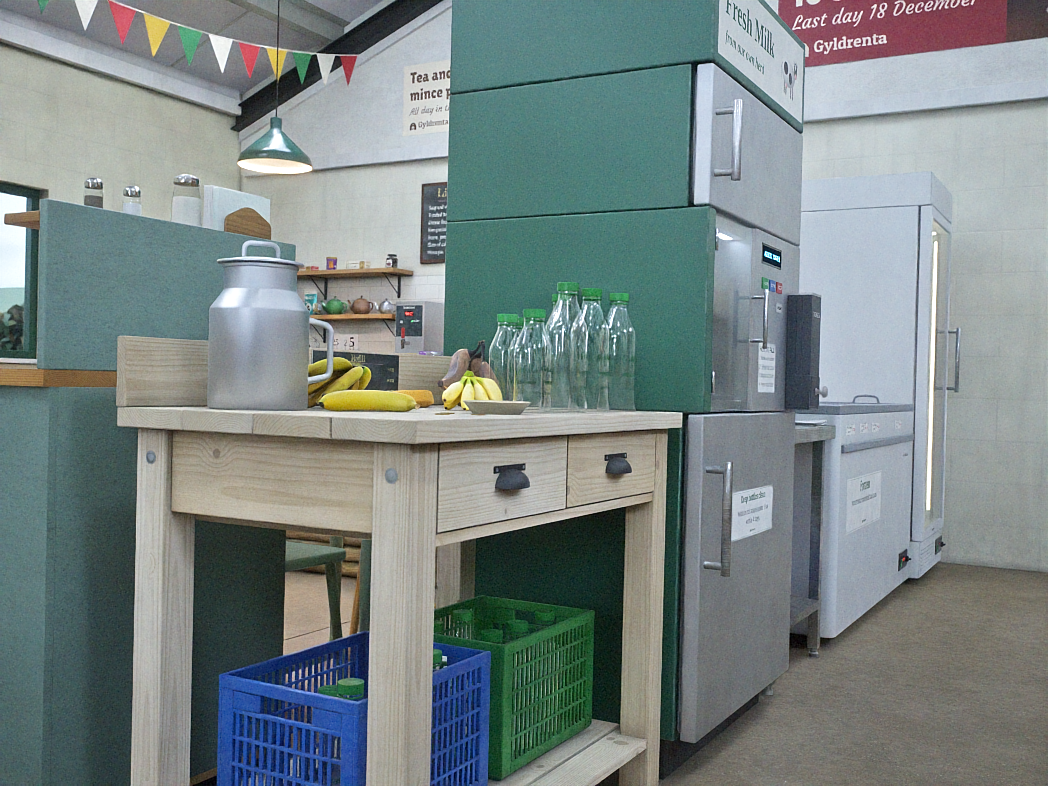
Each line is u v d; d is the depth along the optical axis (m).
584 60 2.581
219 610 2.258
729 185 2.544
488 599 2.537
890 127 5.995
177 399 1.901
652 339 2.492
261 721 1.771
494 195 2.703
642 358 2.505
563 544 2.604
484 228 2.717
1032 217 5.642
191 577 1.844
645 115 2.503
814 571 3.685
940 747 2.778
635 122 2.515
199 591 2.207
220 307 1.797
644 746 2.346
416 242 7.566
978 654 3.789
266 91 8.160
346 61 7.453
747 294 2.742
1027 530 5.649
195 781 2.211
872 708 3.107
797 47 3.020
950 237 5.648
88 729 1.978
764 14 2.745
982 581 5.285
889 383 5.184
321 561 2.811
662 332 2.480
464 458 1.668
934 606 4.630
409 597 1.549
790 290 3.025
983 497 5.754
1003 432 5.707
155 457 1.799
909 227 5.141
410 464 1.546
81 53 7.004
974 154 5.782
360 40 7.732
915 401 5.136
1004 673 3.537
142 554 1.814
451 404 2.107
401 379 2.486
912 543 5.129
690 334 2.447
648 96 2.499
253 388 1.784
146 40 7.318
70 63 6.994
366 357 2.365
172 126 7.778
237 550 2.299
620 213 2.533
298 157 5.460
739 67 2.583
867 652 3.778
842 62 6.121
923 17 5.907
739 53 2.581
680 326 2.459
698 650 2.443
